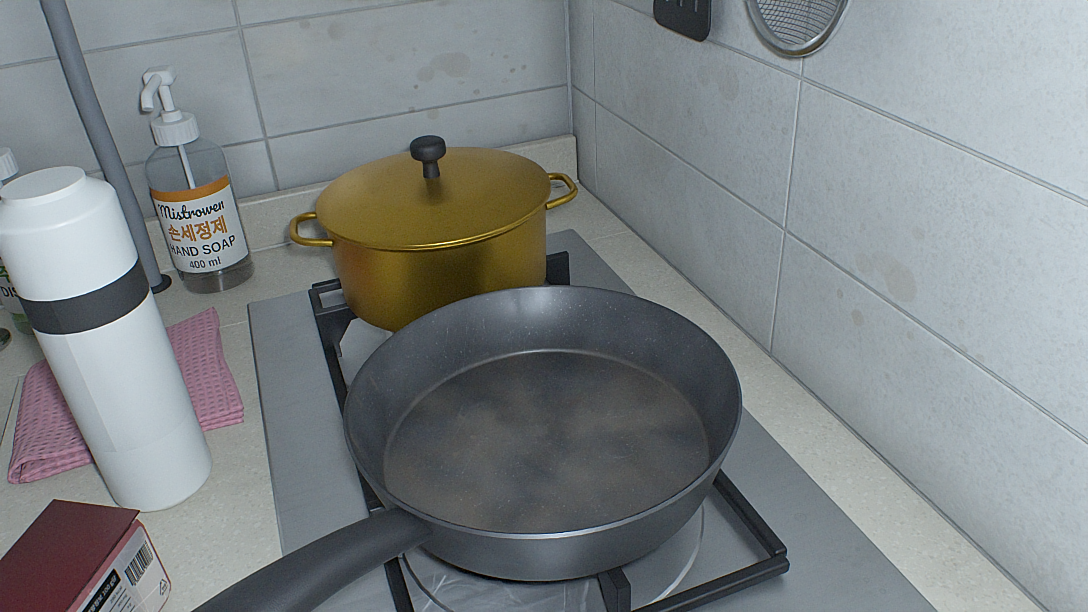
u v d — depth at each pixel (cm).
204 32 66.7
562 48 78.9
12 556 37.0
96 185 39.8
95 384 41.8
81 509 39.4
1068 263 33.1
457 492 40.7
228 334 64.0
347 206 53.1
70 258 38.2
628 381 47.5
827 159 46.5
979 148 36.1
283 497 47.4
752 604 39.4
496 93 78.7
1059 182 32.6
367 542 31.9
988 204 36.4
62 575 35.9
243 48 68.5
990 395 39.0
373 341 60.7
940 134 38.1
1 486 50.3
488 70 77.3
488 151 60.3
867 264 45.4
